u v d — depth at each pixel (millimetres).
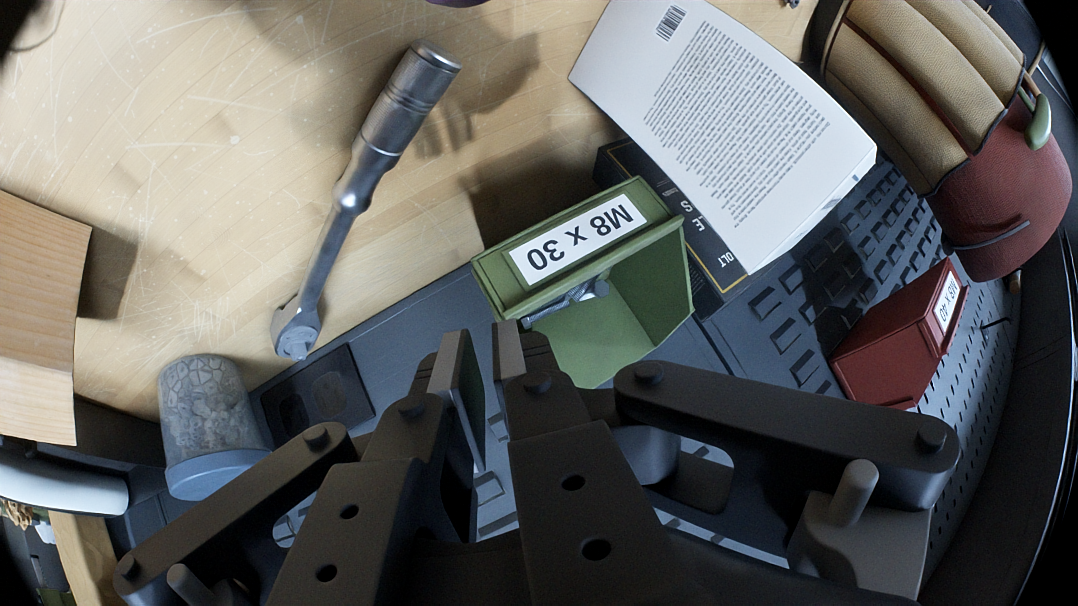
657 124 174
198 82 92
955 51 89
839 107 99
